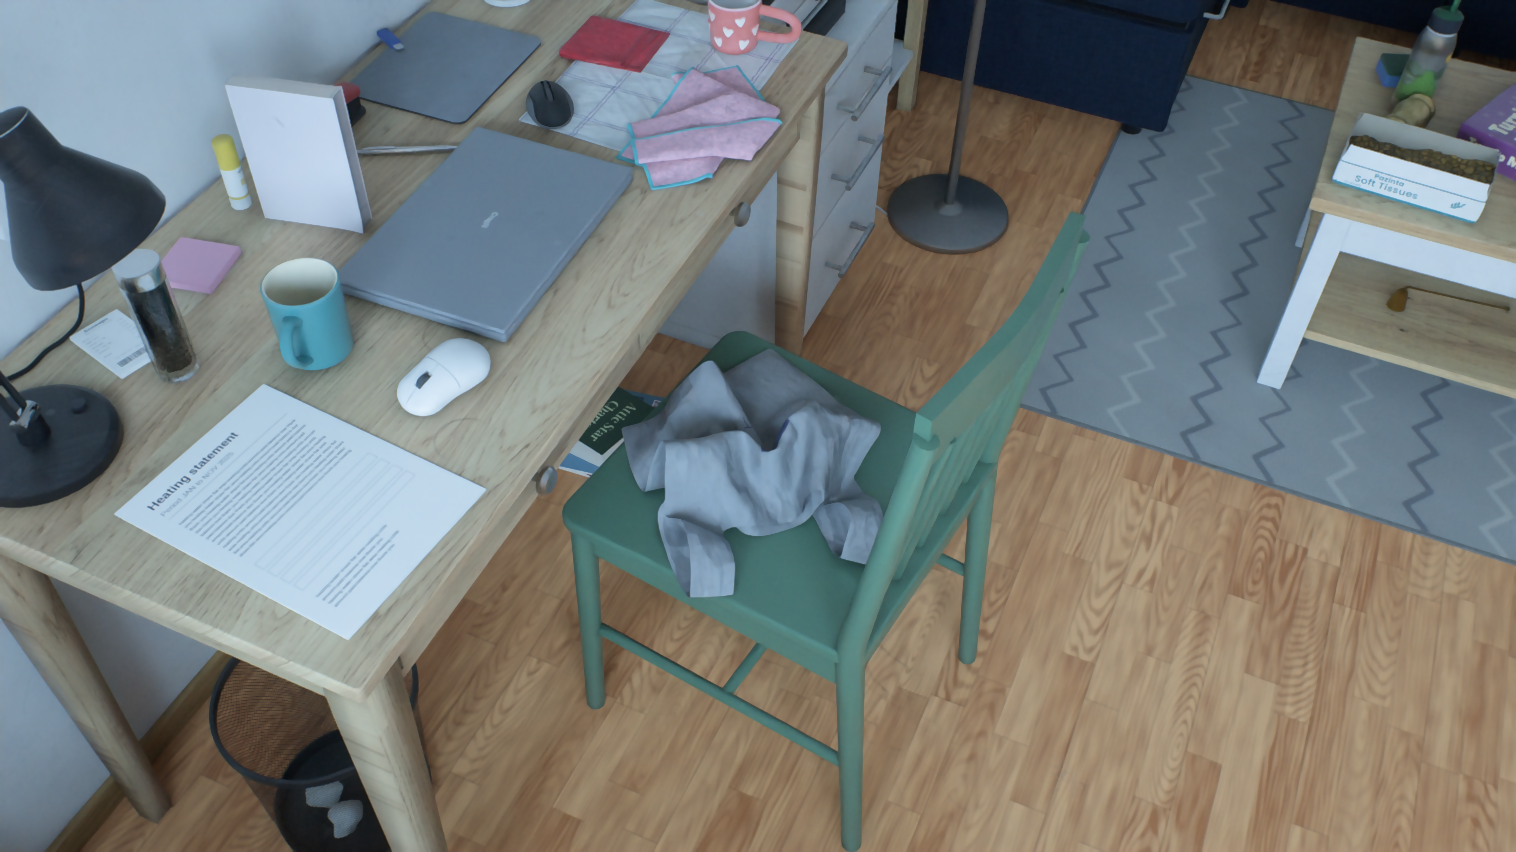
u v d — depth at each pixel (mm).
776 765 2015
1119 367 2599
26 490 1350
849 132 2424
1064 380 2572
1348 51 3394
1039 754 2037
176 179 1681
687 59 1935
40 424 1380
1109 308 2713
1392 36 3447
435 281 1566
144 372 1489
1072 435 2483
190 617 1273
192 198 1717
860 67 2359
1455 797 2004
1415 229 2206
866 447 1788
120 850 1903
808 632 1630
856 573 1692
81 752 1857
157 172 1648
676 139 1770
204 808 1949
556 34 1973
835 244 2579
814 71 1922
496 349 1525
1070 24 2963
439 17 1990
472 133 1764
